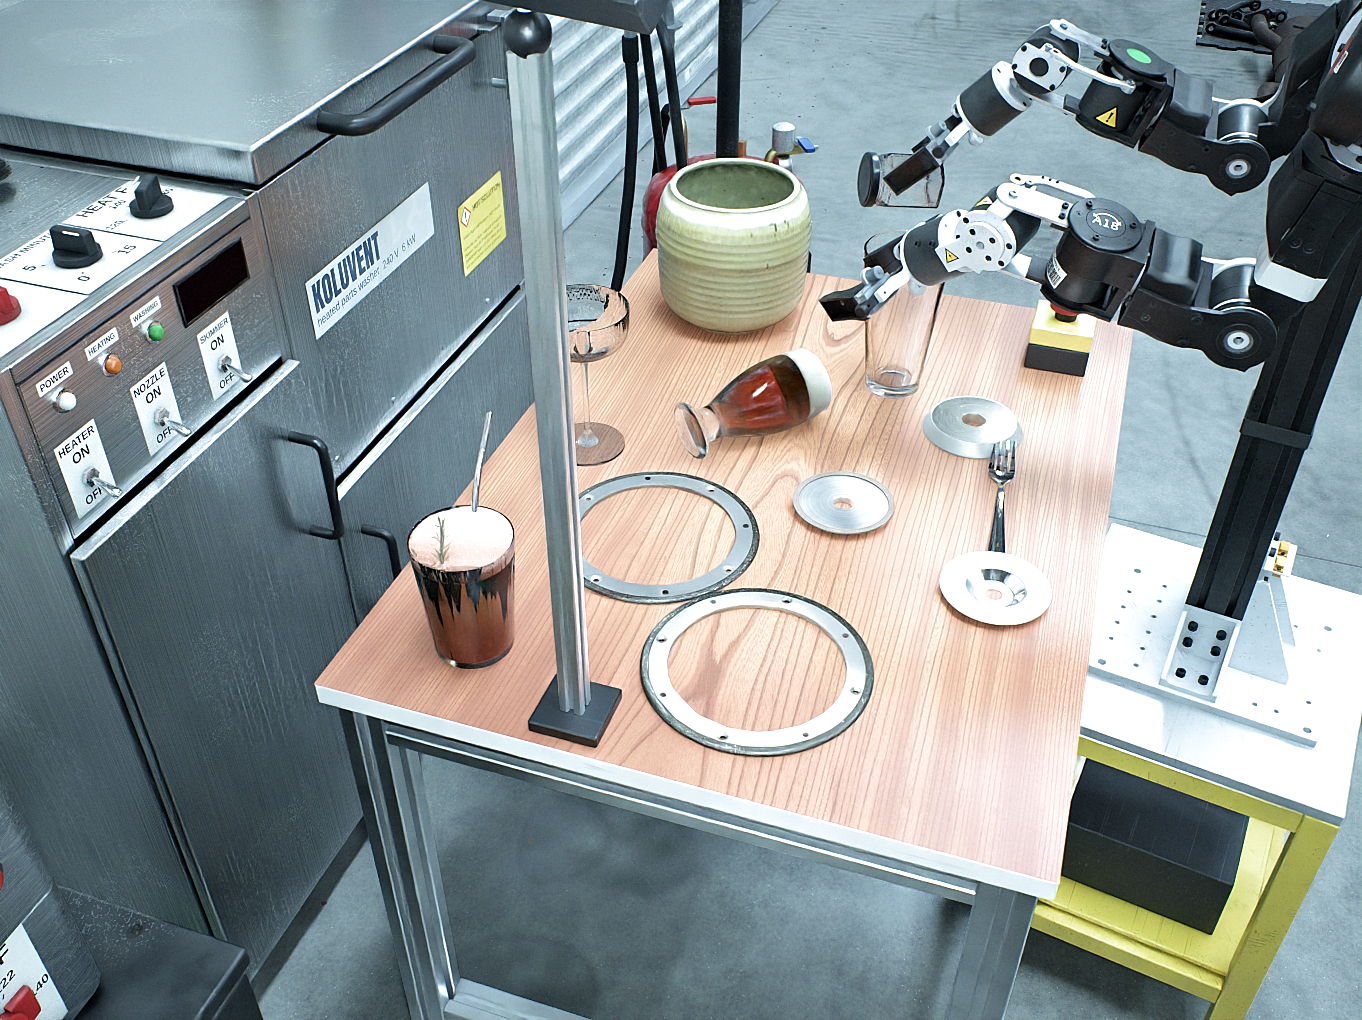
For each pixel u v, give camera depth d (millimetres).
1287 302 1047
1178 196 3529
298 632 1498
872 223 3397
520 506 1289
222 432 1285
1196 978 1524
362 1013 1636
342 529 1459
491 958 1697
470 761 1106
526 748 1053
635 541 1246
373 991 1660
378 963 1691
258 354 1345
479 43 1661
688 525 1265
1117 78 1317
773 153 2360
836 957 1699
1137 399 2741
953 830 978
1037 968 1686
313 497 1468
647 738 1049
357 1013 1636
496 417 1904
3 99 1360
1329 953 1704
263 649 1434
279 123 1310
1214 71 4287
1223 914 1577
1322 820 1307
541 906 1759
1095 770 1623
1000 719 1066
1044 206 1093
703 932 1728
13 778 1414
